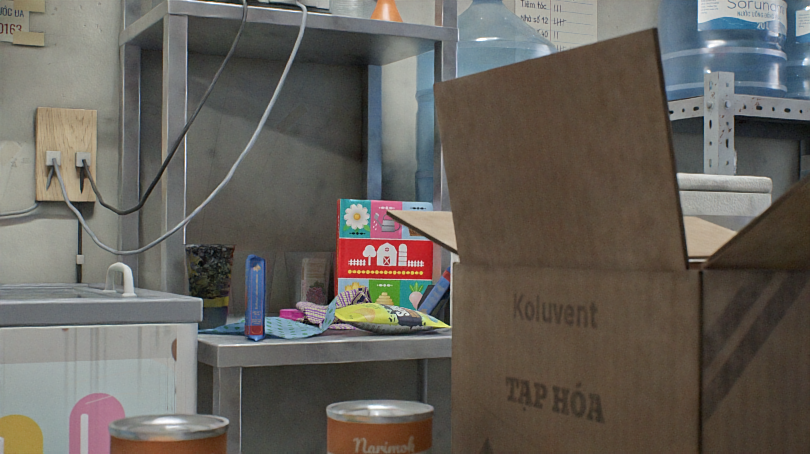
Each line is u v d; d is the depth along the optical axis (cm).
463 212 62.4
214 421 54.0
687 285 46.7
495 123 57.9
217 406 146.0
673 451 47.3
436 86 62.8
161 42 194.6
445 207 191.6
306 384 215.6
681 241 46.8
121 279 196.1
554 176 54.0
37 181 191.8
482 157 59.6
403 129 225.5
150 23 179.2
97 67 198.3
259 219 211.6
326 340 152.9
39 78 193.8
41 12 194.1
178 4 170.8
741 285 47.0
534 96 54.4
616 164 49.7
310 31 183.8
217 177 208.0
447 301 178.0
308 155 216.3
